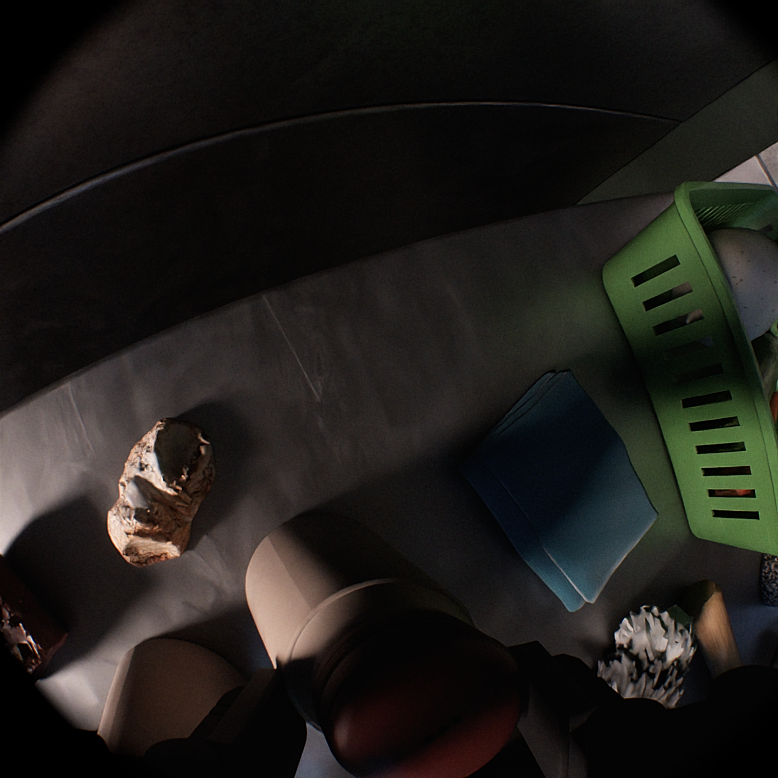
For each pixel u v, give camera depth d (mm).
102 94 93
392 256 197
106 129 110
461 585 176
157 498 128
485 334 207
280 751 57
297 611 83
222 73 119
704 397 235
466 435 192
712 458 206
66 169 113
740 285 198
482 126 248
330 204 271
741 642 254
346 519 156
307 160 209
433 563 174
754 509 183
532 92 222
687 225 168
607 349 237
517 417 185
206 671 113
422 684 57
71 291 189
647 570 219
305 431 167
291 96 153
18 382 228
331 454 169
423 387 189
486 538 185
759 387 161
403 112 202
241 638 138
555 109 254
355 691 55
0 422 115
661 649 168
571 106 258
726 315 167
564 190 452
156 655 110
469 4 131
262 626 101
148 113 117
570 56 190
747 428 178
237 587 143
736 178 313
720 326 177
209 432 152
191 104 126
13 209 107
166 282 252
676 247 184
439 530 178
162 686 92
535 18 149
